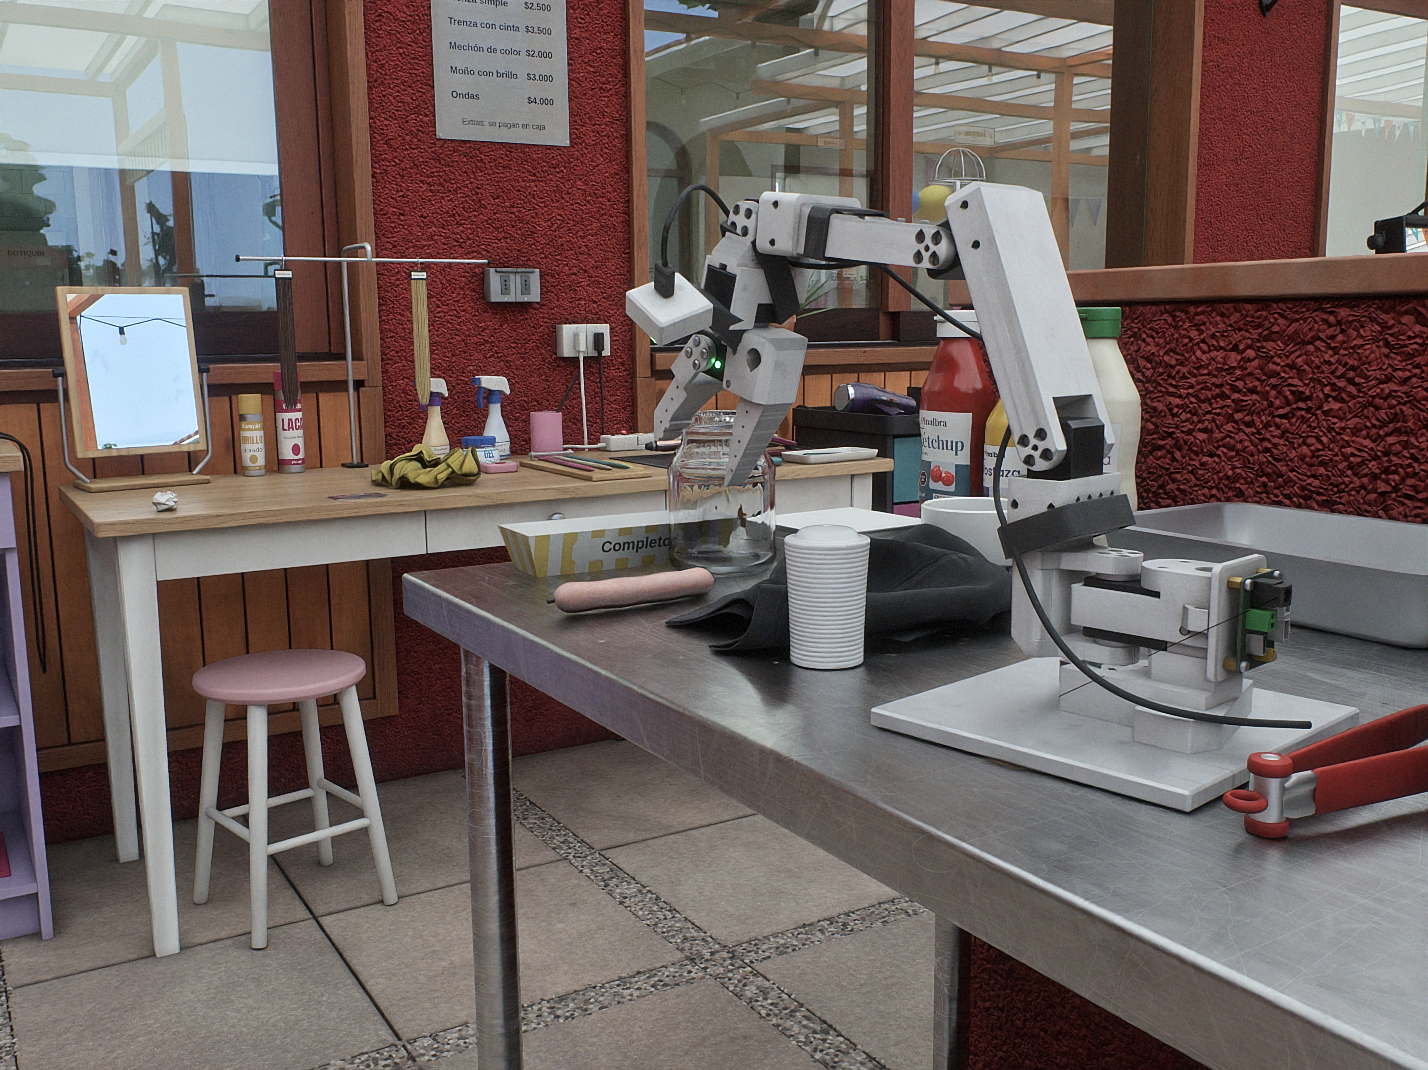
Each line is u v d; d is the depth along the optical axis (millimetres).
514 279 3080
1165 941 423
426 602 1021
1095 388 653
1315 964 405
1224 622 577
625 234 3256
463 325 3075
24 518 2647
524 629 866
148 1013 2078
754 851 2685
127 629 2163
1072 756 571
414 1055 1951
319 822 2607
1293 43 4416
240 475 2723
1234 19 4257
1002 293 630
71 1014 2078
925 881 522
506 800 1073
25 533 2652
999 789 560
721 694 708
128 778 2651
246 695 2255
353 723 2397
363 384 2962
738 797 641
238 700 2259
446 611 983
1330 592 816
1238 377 1087
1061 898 459
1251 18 4297
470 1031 2011
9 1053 1970
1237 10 4259
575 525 1118
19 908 2340
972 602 830
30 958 2265
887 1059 1922
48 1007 2101
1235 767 554
